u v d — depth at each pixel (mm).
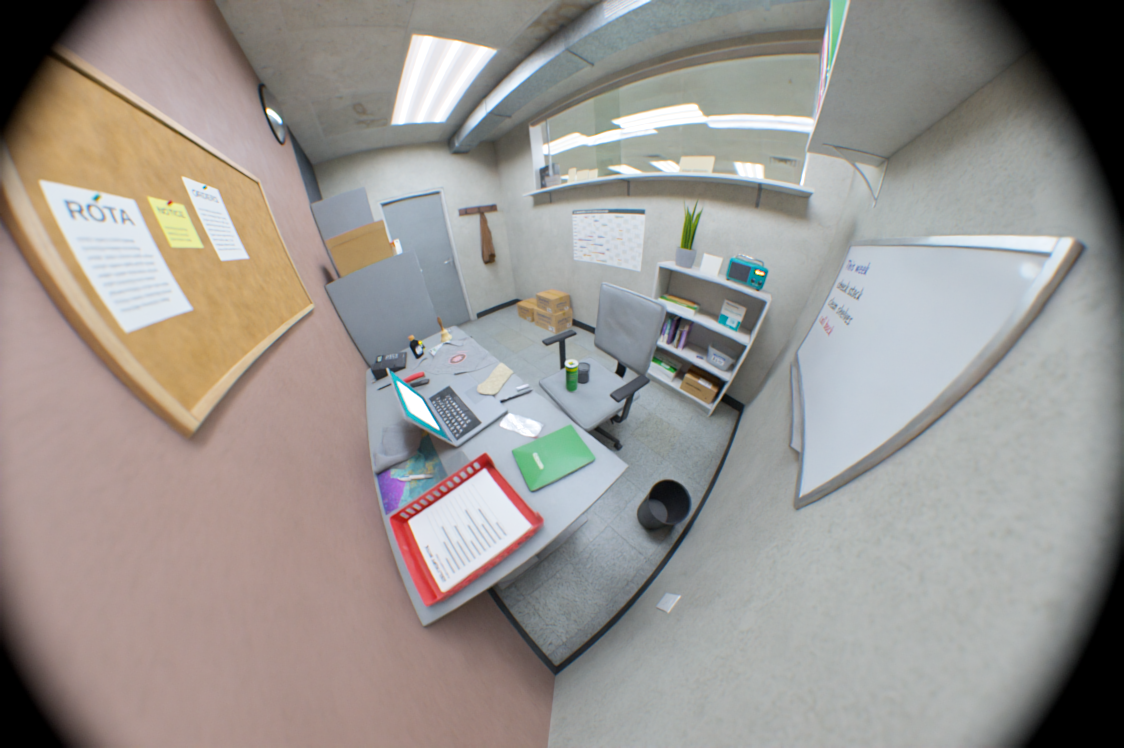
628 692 196
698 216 927
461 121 1138
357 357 1052
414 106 723
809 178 354
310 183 738
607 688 243
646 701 149
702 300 1322
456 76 541
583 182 1337
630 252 1601
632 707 150
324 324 694
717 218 913
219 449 107
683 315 1296
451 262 2549
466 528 449
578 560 904
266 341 265
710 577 389
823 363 392
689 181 886
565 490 535
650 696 156
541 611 718
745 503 520
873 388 157
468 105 908
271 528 141
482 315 3271
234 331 173
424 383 921
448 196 1932
